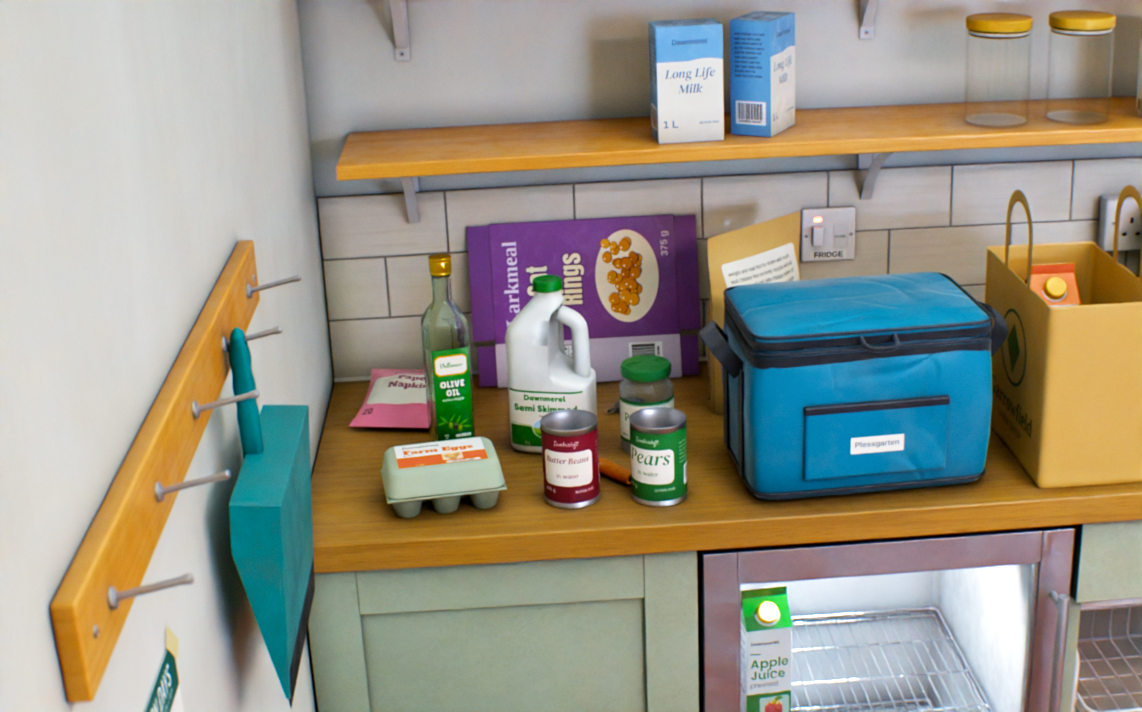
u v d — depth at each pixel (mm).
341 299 2516
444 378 2194
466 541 2017
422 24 2386
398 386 2405
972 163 2501
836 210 2500
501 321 2493
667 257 2497
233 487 1618
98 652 1000
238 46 1793
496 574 2058
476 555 2025
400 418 2354
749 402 2026
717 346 2051
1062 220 2537
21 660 898
